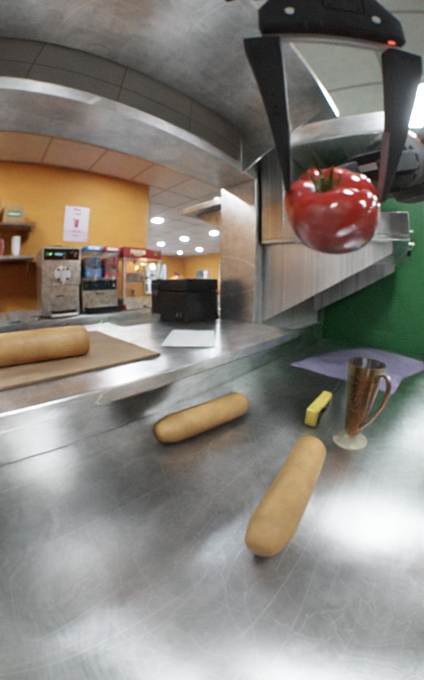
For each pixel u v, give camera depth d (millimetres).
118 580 129
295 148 617
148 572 145
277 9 55
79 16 113
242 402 444
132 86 325
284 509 188
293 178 704
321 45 629
